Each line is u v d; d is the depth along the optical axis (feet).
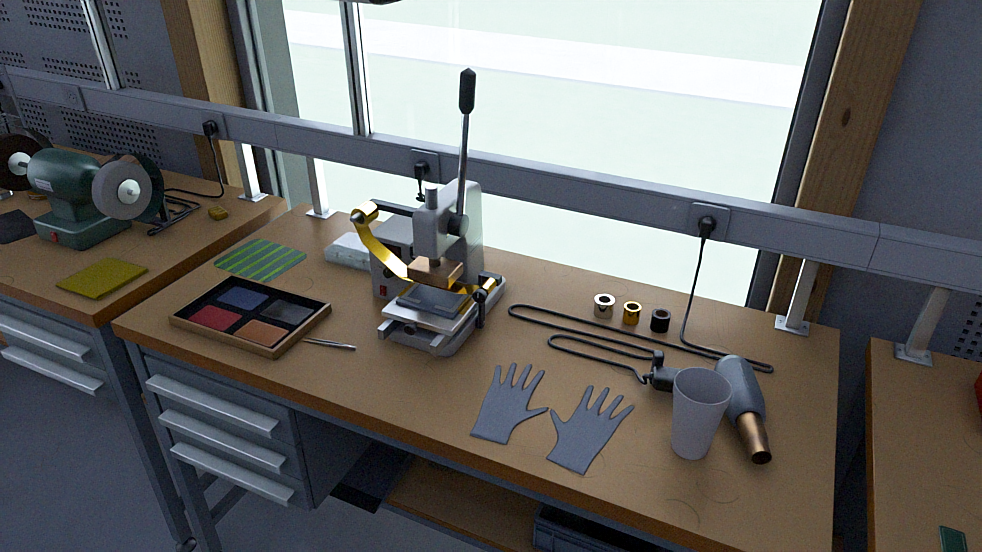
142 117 6.754
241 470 5.206
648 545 5.493
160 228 6.127
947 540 3.384
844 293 5.228
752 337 4.813
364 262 5.603
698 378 3.823
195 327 4.783
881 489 3.664
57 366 5.697
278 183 7.725
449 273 4.515
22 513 7.028
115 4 7.053
